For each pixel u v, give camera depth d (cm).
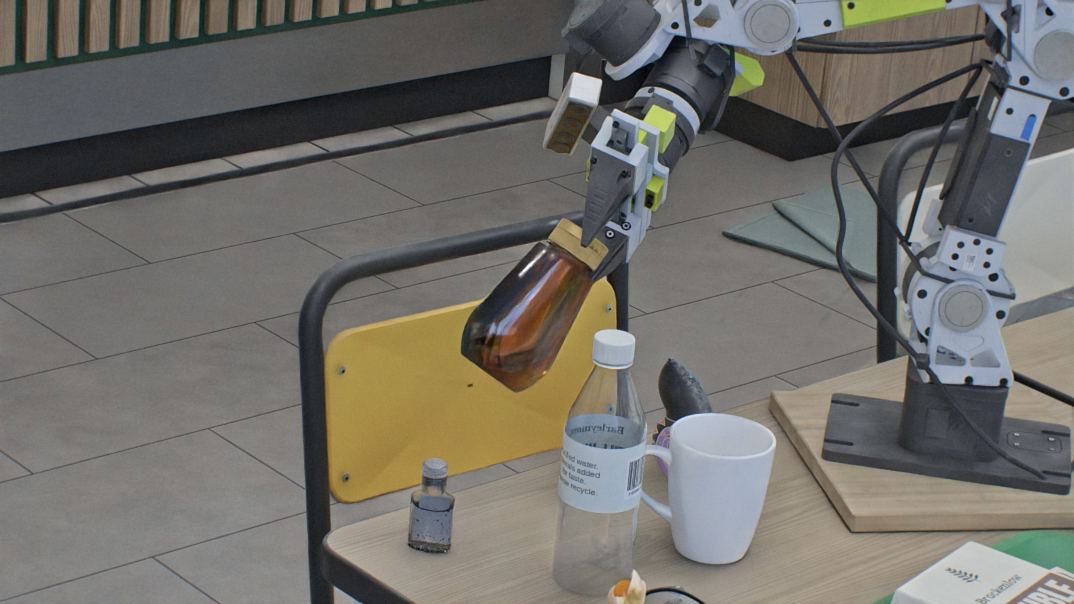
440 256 255.2
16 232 482.6
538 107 572.3
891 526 228.0
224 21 509.0
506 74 569.4
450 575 214.9
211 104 515.2
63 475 395.6
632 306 473.7
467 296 471.8
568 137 224.1
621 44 222.7
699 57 225.1
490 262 487.6
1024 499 232.1
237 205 504.0
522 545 220.7
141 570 370.9
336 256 484.3
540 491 230.1
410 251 253.2
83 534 379.2
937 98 564.0
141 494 392.0
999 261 230.2
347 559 216.1
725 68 226.0
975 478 234.3
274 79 523.1
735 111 561.5
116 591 365.0
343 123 544.7
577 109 219.9
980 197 228.2
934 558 224.5
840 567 221.6
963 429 235.3
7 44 479.6
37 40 483.4
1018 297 315.4
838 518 229.9
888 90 552.7
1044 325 274.4
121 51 498.2
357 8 528.9
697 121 224.2
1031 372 262.8
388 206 510.0
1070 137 582.6
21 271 466.1
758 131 557.6
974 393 233.8
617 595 206.7
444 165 533.8
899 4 221.7
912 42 236.4
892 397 250.0
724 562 220.3
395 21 538.2
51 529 379.9
